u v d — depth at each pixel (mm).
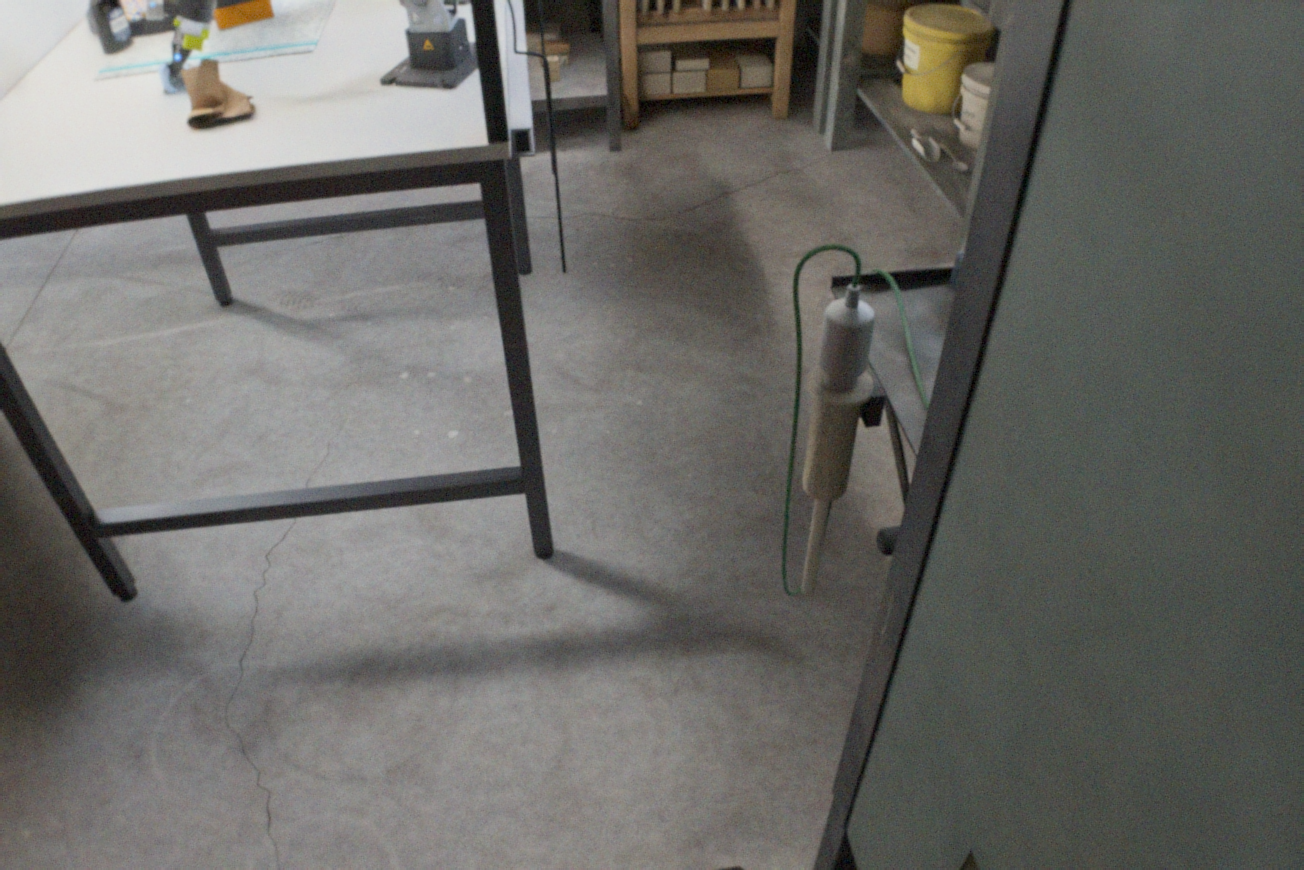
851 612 1711
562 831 1412
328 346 2324
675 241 2663
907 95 2817
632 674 1620
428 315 2414
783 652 1650
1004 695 505
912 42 2693
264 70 1462
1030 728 477
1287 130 260
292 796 1450
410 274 2560
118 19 1533
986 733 533
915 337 715
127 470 2004
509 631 1689
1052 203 403
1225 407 306
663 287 2492
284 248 2682
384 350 2307
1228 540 311
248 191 1225
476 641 1673
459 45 1399
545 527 1751
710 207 2806
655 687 1601
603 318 2391
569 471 1988
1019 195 427
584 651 1656
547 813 1434
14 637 1669
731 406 2135
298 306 2458
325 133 1267
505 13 1647
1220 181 294
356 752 1510
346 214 2374
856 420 680
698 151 3087
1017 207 431
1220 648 320
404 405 2152
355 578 1780
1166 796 358
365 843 1395
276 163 1203
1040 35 386
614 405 2142
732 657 1644
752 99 3406
